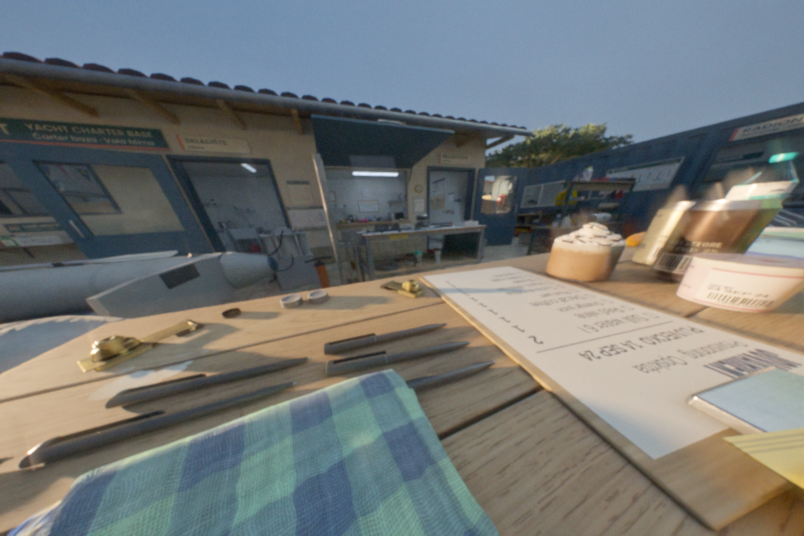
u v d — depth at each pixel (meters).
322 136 1.780
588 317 0.203
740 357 0.142
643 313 0.206
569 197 2.385
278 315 0.247
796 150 3.146
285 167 2.451
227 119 2.105
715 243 0.251
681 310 0.213
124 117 1.861
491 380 0.137
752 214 0.227
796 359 0.138
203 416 0.121
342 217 5.456
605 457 0.092
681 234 0.274
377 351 0.172
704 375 0.129
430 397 0.126
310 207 2.728
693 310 0.213
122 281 1.075
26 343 0.396
